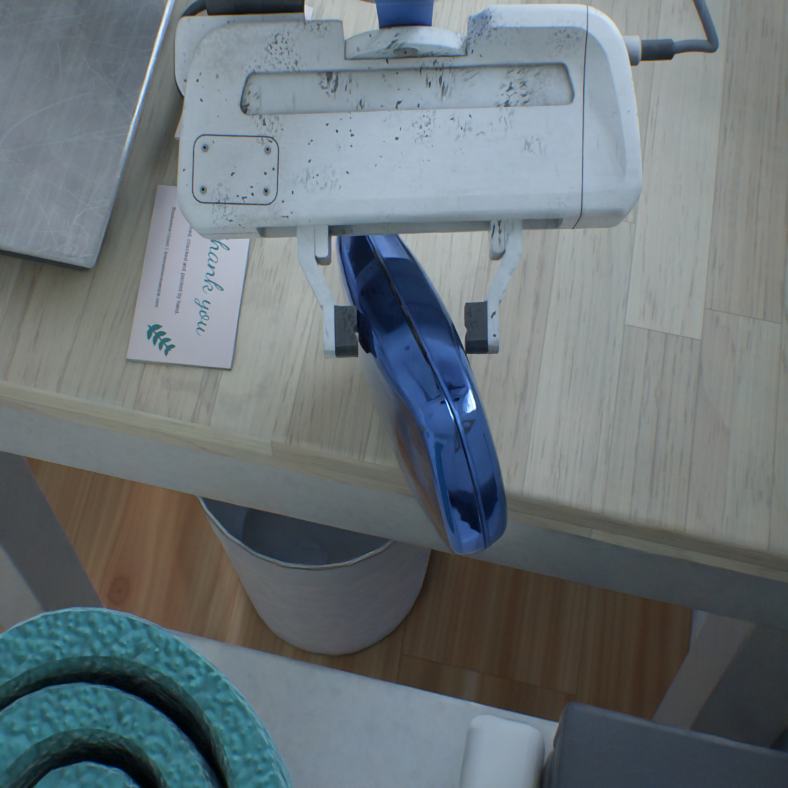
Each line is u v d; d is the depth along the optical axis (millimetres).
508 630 1380
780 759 492
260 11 560
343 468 638
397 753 631
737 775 490
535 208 537
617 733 497
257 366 649
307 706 641
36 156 656
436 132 539
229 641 1380
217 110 542
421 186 538
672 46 553
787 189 685
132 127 663
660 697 1349
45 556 1056
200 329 655
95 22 690
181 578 1409
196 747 300
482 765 529
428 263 671
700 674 921
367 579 1162
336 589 1161
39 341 656
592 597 1393
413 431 507
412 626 1384
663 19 732
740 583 718
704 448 627
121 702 297
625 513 615
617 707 1346
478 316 544
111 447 765
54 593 1091
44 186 649
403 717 638
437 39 531
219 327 655
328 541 1418
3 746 291
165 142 704
